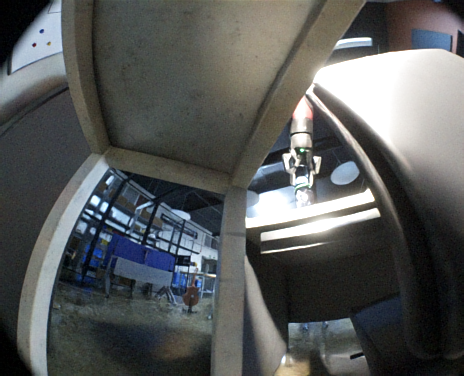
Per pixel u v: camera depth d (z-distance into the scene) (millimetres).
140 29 64
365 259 679
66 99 297
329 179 5256
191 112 166
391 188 89
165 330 876
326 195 6161
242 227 210
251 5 62
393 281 514
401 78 85
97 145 155
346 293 629
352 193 5958
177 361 454
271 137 167
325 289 703
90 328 373
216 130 191
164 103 150
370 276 609
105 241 2086
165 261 2642
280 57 109
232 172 264
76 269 1276
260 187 5824
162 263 2559
